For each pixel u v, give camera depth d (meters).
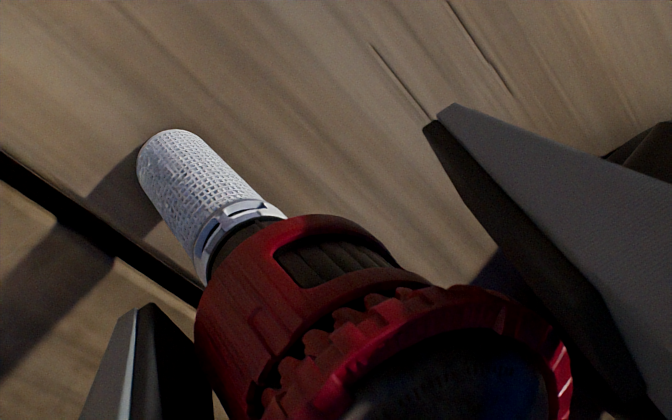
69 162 0.112
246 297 0.066
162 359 0.070
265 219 0.086
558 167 0.054
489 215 0.059
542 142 0.058
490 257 0.165
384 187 0.143
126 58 0.110
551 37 0.148
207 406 0.073
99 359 0.129
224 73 0.118
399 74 0.134
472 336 0.055
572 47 0.151
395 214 0.147
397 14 0.129
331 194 0.137
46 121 0.108
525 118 0.153
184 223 0.094
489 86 0.145
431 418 0.052
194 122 0.119
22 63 0.103
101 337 0.127
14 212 0.112
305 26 0.121
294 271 0.067
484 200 0.058
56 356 0.125
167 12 0.110
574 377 0.168
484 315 0.054
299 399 0.051
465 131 0.066
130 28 0.108
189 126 0.119
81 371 0.128
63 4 0.103
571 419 0.208
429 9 0.131
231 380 0.064
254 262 0.069
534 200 0.052
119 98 0.112
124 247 0.135
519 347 0.058
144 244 0.124
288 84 0.124
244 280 0.068
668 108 0.174
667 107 0.173
